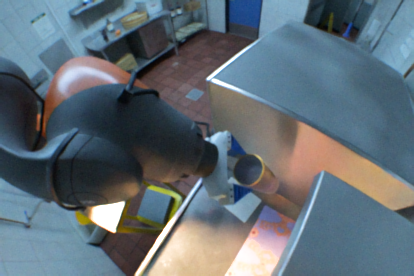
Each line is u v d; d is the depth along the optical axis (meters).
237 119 0.412
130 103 0.122
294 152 0.395
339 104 0.336
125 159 0.114
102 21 1.499
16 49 0.680
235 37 3.082
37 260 0.476
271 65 0.385
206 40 2.971
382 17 1.134
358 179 0.333
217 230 0.625
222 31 3.173
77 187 0.089
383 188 0.301
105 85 0.106
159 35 2.067
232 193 0.267
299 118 0.305
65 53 1.288
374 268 0.151
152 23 1.823
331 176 0.209
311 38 0.507
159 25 1.946
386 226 0.176
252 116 0.370
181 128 0.179
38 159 0.066
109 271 0.989
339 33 4.008
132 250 1.235
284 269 0.155
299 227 0.182
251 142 0.469
